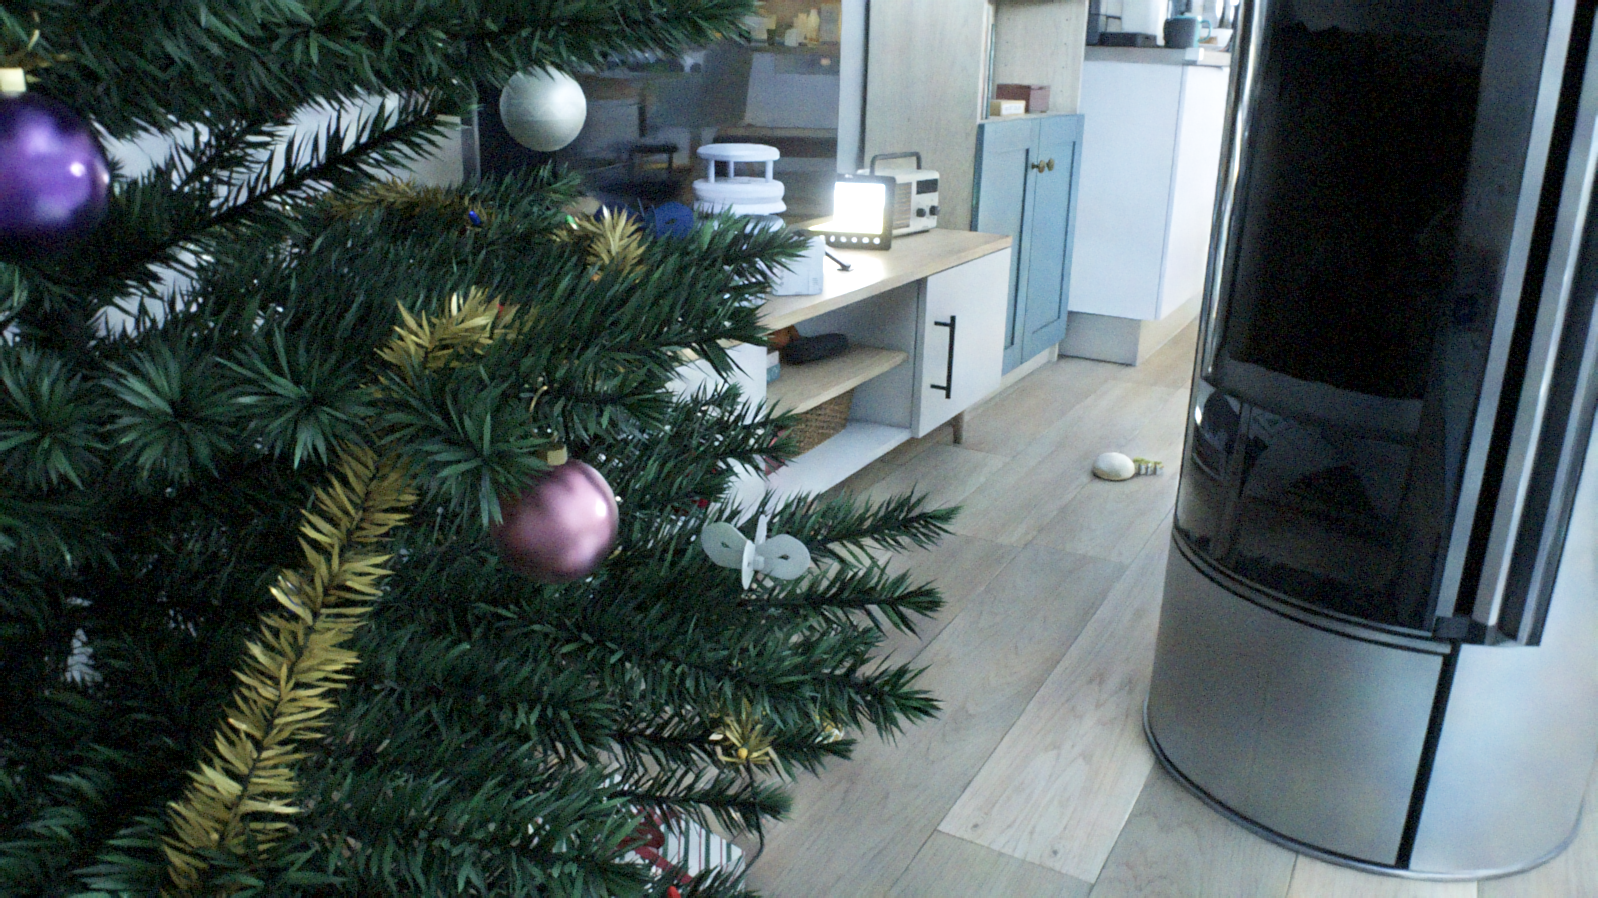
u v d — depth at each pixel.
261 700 0.427
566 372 0.445
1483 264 1.101
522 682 0.528
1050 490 2.467
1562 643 1.209
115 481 0.692
